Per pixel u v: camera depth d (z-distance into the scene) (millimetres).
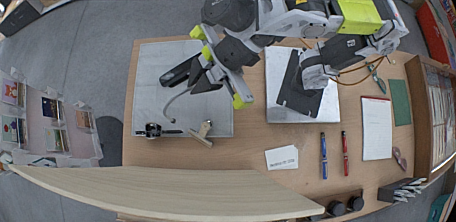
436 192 1196
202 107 624
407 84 613
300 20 250
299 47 656
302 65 482
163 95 636
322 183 561
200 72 375
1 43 2028
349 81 625
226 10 239
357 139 583
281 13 238
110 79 1652
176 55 663
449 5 660
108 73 1666
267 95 607
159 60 662
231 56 328
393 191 443
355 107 605
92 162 1030
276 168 574
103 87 1640
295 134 597
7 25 1608
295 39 662
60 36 1813
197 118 617
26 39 1893
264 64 646
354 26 247
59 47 1778
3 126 401
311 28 247
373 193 537
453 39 961
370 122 584
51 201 1418
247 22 265
